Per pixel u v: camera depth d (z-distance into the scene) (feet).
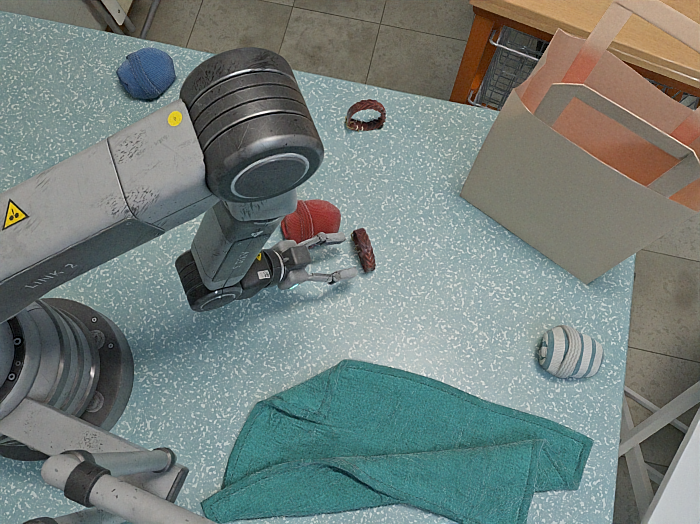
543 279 2.817
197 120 1.267
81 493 1.142
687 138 2.153
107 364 2.518
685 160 1.744
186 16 6.707
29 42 3.145
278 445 2.569
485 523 2.481
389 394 2.636
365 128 3.005
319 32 6.675
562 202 2.358
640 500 3.746
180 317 2.735
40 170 2.935
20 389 1.944
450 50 6.636
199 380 2.655
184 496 2.515
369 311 2.758
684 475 3.163
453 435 2.593
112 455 1.433
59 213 1.318
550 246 2.738
